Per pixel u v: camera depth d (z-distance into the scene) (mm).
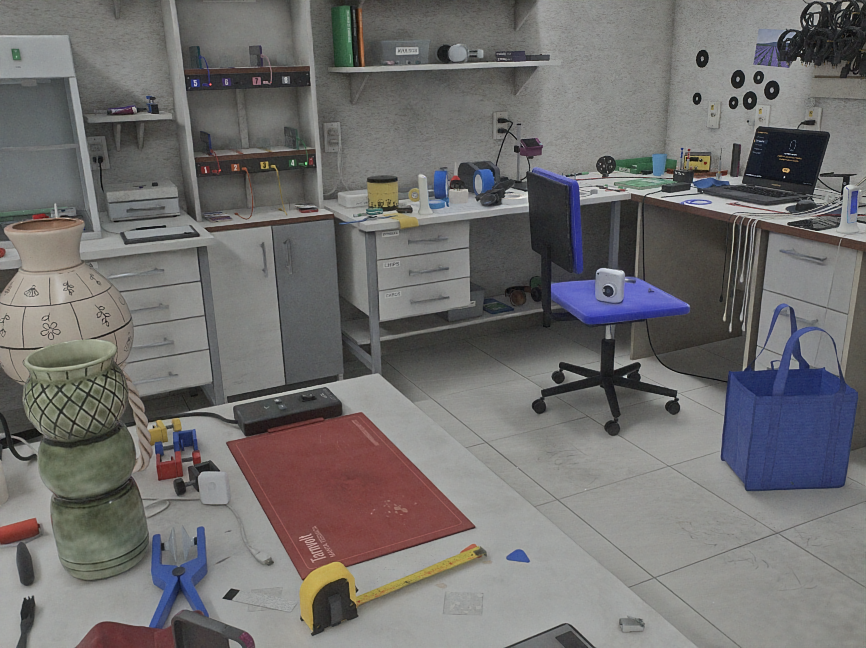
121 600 881
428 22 3484
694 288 3740
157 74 3069
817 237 2674
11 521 1038
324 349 3332
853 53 3018
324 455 1176
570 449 2891
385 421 1288
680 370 3569
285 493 1077
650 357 3726
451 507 1034
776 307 2628
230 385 3194
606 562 2256
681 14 3998
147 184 3010
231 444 1217
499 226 3923
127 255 2567
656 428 3034
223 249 3035
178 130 3120
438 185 3376
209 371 2790
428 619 838
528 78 3631
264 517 1030
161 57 3059
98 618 854
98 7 2924
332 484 1097
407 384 3491
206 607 865
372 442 1212
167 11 2913
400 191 3592
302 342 3280
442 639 809
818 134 3193
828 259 2686
